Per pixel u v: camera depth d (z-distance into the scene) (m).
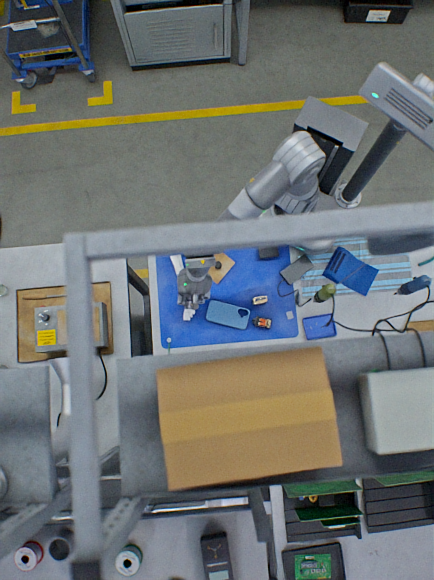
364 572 1.524
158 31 2.476
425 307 1.667
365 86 1.009
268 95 2.787
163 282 1.690
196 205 2.681
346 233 0.652
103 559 0.590
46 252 1.715
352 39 2.845
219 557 1.135
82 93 2.803
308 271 1.691
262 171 1.134
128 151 2.739
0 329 1.670
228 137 2.746
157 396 0.921
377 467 0.895
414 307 1.667
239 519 1.183
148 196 2.693
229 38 2.582
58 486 0.989
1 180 2.718
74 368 0.625
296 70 2.812
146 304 2.428
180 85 2.804
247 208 1.158
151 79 2.812
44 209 2.686
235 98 2.786
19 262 1.710
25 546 1.149
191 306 1.557
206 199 2.686
